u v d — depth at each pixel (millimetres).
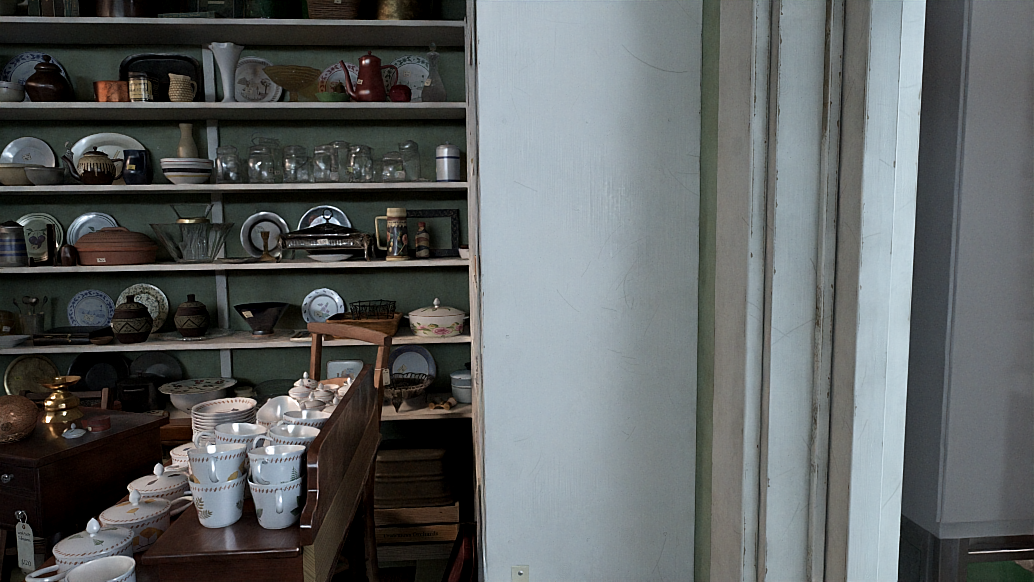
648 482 964
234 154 2720
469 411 2593
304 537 970
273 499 1010
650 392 950
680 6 898
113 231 2525
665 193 923
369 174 2769
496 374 931
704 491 934
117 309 2509
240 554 961
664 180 921
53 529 1764
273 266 2495
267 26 2432
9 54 2618
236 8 2618
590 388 943
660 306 939
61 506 1782
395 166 2773
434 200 2799
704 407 927
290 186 2468
